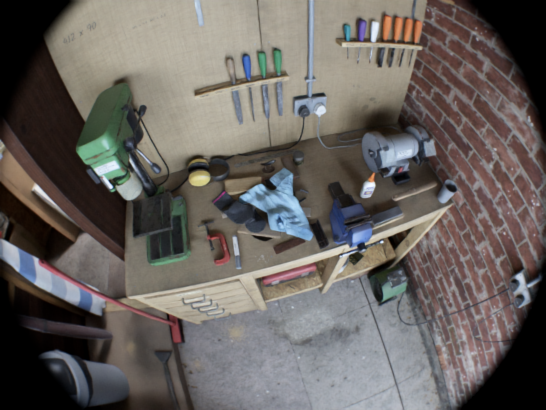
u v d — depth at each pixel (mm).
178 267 927
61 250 1956
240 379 1377
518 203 588
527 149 498
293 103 1044
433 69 869
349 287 1702
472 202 869
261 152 1219
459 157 898
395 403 1150
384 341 1445
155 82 796
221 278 898
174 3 574
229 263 930
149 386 1236
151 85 799
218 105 971
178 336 1463
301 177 1130
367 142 1034
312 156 1195
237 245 954
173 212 1035
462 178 909
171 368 1331
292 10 700
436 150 1052
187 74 815
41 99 494
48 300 1133
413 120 1164
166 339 1451
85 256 1920
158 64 741
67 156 661
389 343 1430
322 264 1609
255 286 1092
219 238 970
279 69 864
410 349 1374
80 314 1465
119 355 1351
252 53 818
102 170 587
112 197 980
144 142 999
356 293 1672
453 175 970
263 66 834
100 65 646
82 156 519
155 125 951
